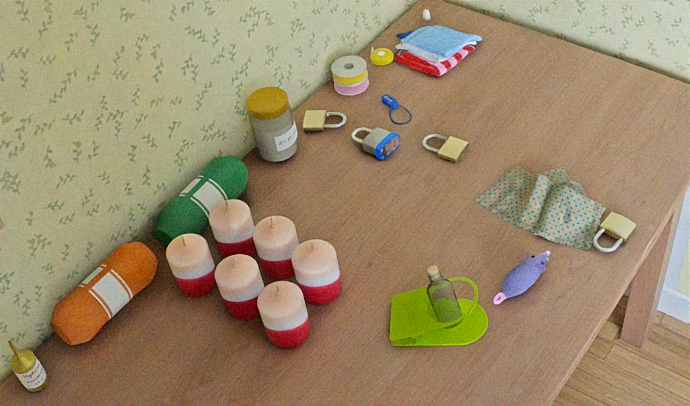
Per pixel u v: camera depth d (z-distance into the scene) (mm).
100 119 1336
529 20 1875
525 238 1433
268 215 1534
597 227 1422
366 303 1377
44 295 1377
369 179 1568
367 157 1609
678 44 1665
